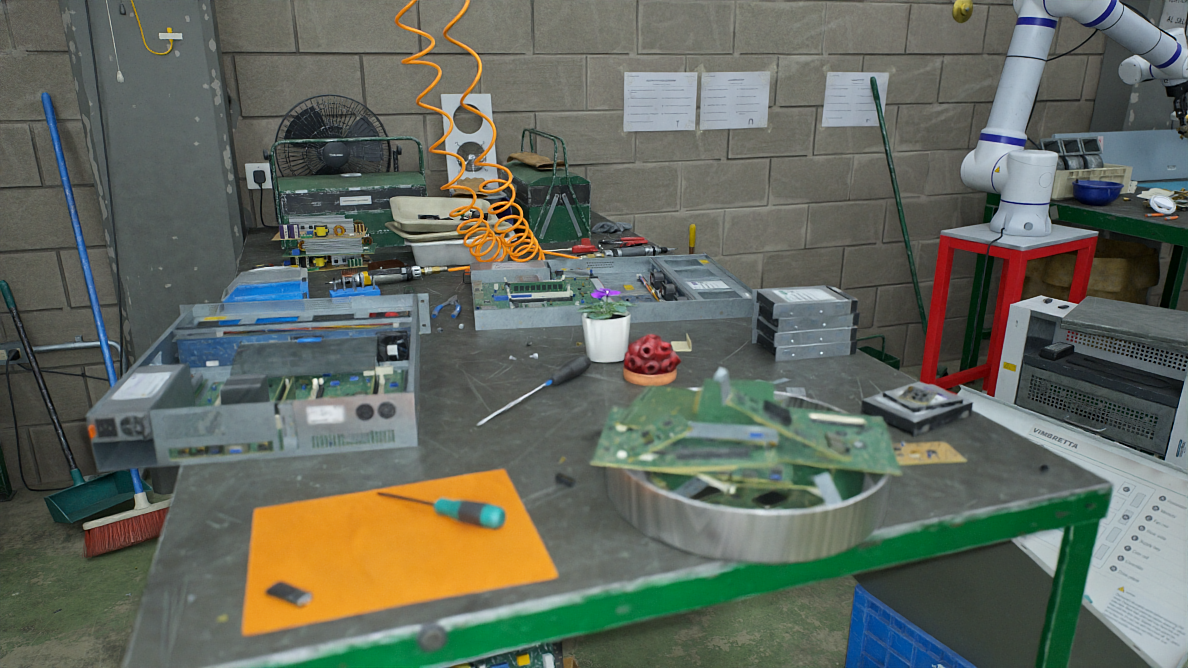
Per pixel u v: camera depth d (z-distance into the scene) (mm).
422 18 2798
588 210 2588
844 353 1609
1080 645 1423
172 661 795
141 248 2548
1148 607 1497
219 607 873
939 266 3040
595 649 2071
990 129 3026
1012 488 1115
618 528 1018
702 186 3326
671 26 3082
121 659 2039
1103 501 1132
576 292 2006
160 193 2518
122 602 2251
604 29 3005
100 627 2153
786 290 1644
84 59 2353
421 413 1346
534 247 2235
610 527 1021
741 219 3426
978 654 1613
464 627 862
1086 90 3795
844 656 2049
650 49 3082
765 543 933
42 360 2747
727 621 2174
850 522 955
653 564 946
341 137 2745
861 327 3804
